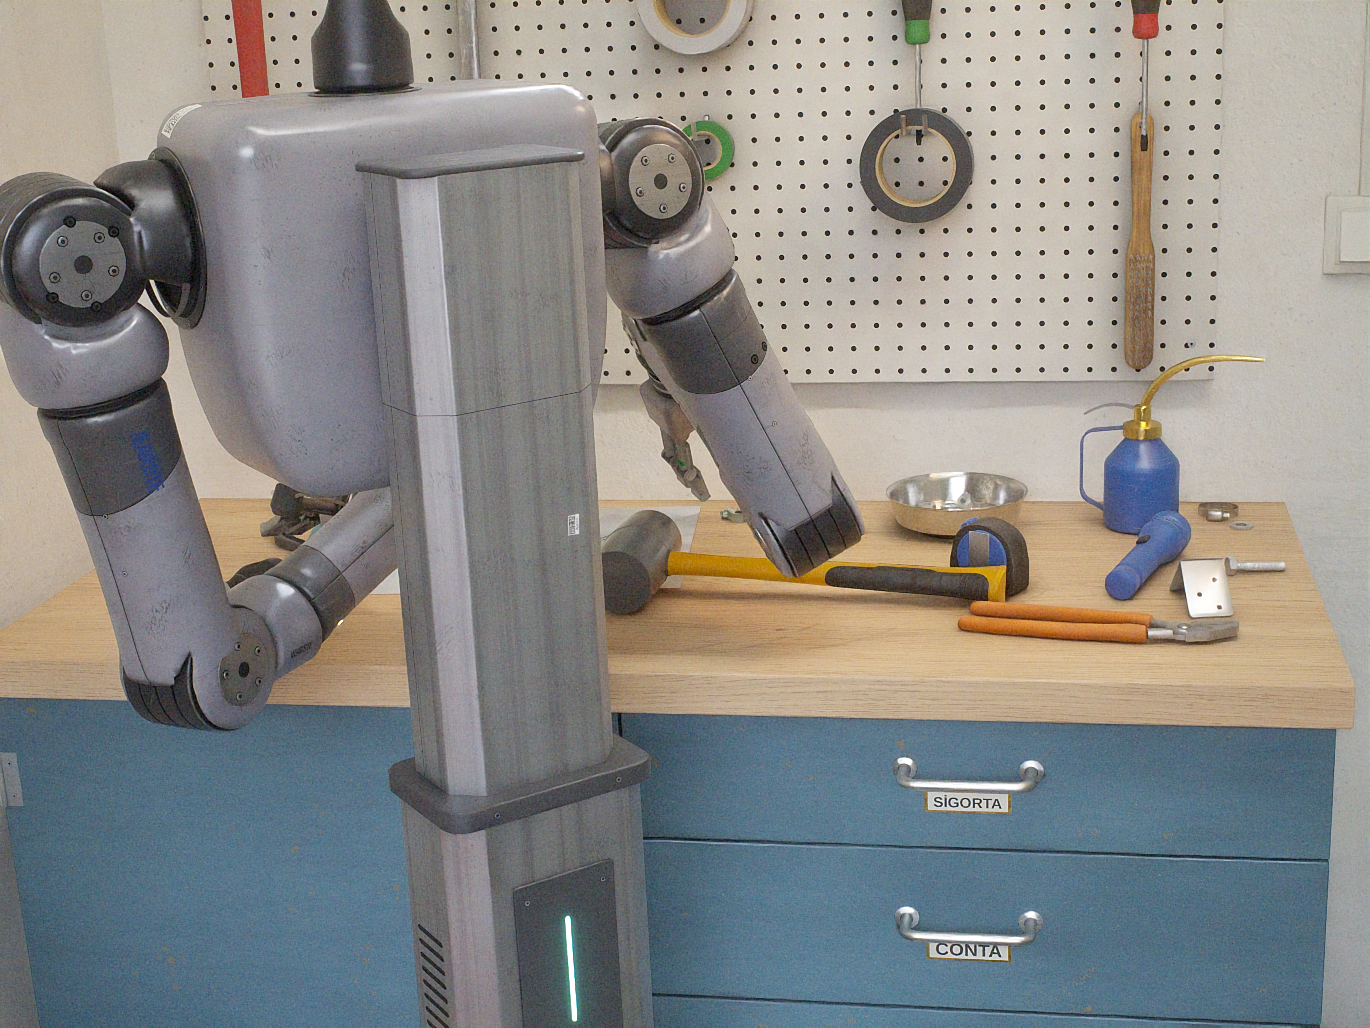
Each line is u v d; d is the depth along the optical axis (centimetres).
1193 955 175.3
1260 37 203.7
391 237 127.3
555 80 215.7
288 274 131.6
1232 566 192.1
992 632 179.8
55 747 190.2
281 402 133.4
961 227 212.4
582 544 136.1
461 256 126.6
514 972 138.6
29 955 197.5
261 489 238.0
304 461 135.3
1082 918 176.2
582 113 141.3
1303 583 189.6
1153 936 175.5
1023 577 190.3
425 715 137.5
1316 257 208.9
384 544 164.1
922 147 210.8
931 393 220.3
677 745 178.5
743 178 215.1
